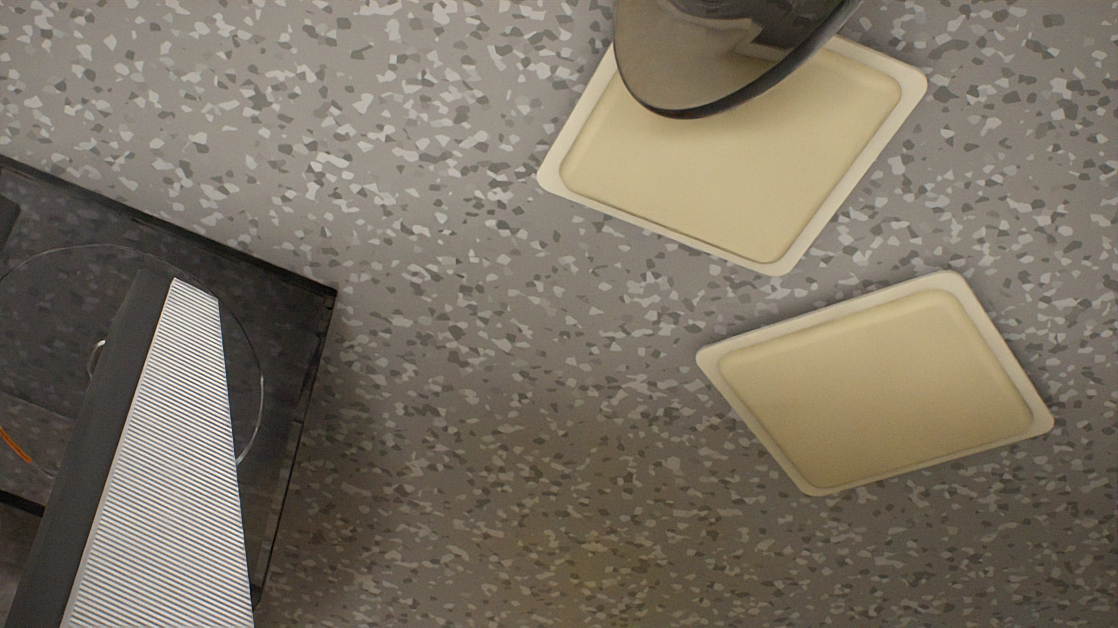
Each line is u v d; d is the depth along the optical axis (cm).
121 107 39.0
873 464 43.3
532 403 44.2
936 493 44.7
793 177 37.3
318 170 39.6
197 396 10.9
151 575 9.6
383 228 40.6
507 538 48.1
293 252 41.5
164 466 10.3
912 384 41.2
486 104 37.8
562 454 45.4
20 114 39.5
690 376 42.8
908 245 39.1
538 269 41.0
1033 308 40.0
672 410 43.7
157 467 10.2
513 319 42.2
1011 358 40.6
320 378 44.5
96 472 10.1
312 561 49.9
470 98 37.7
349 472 46.9
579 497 46.5
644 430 44.4
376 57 37.3
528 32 36.4
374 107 38.2
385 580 50.1
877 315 39.9
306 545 49.4
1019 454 43.4
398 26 36.6
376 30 36.8
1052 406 42.1
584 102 37.0
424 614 51.0
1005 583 47.0
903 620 48.6
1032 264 39.1
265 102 38.5
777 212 38.1
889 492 44.9
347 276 41.9
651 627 50.1
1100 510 44.5
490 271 41.2
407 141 38.8
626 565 48.3
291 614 51.8
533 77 37.1
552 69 36.9
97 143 39.9
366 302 42.4
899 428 42.3
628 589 49.0
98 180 40.6
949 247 39.0
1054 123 36.3
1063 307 39.8
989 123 36.5
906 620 48.6
